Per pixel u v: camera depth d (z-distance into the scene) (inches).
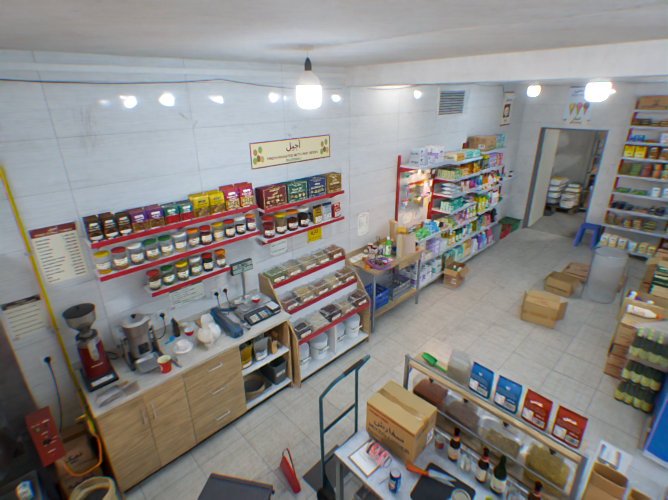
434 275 222.10
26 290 95.33
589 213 275.23
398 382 148.85
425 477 80.29
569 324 184.11
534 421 75.08
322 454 100.15
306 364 150.41
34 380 101.88
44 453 88.28
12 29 59.04
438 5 47.49
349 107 158.16
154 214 106.28
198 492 108.63
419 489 77.88
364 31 66.18
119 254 108.81
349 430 127.92
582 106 260.99
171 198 115.23
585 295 210.01
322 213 156.04
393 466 82.95
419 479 79.90
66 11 47.52
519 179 305.01
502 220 312.25
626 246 259.02
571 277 212.52
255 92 125.79
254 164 132.52
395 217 202.63
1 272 90.85
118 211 105.64
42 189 92.28
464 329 181.53
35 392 102.81
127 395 98.75
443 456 85.05
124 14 49.75
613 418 130.94
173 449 113.62
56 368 104.95
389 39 76.36
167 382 106.13
